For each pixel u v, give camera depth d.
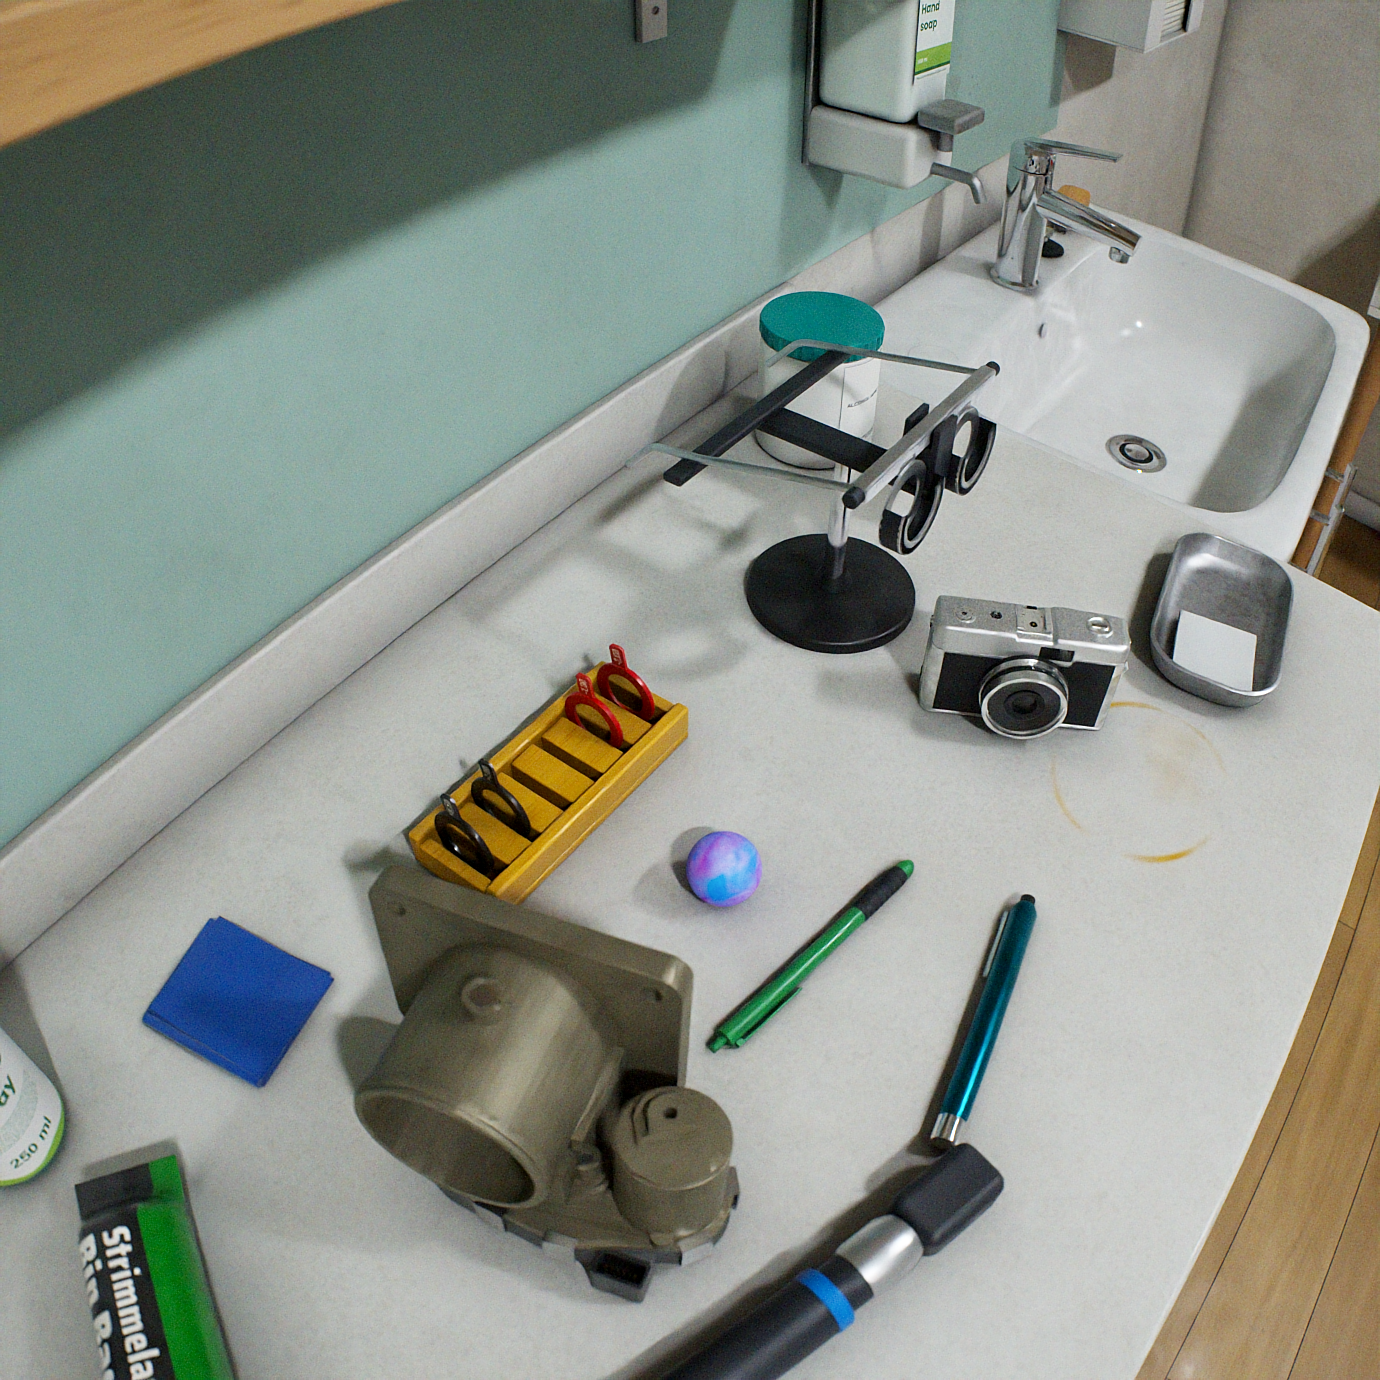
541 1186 0.386
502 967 0.415
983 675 0.617
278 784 0.609
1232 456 1.112
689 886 0.567
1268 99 1.800
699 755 0.625
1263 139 1.859
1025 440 0.873
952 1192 0.428
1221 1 1.681
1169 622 0.694
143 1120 0.469
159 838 0.582
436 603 0.702
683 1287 0.428
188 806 0.595
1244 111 1.848
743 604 0.707
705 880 0.537
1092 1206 0.445
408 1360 0.401
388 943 0.453
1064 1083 0.488
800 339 0.701
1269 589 0.715
